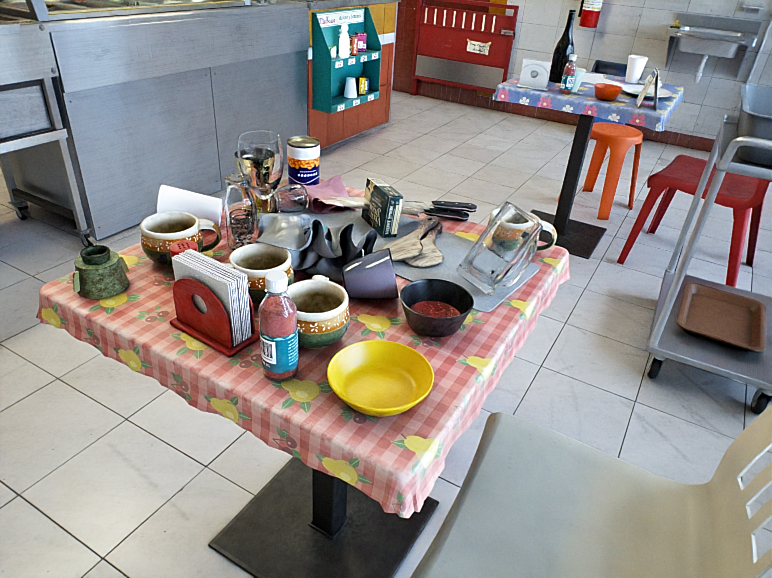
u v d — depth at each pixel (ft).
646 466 5.464
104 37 7.560
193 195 3.634
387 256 2.986
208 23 8.948
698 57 13.852
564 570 2.950
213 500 4.845
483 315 3.064
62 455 5.150
